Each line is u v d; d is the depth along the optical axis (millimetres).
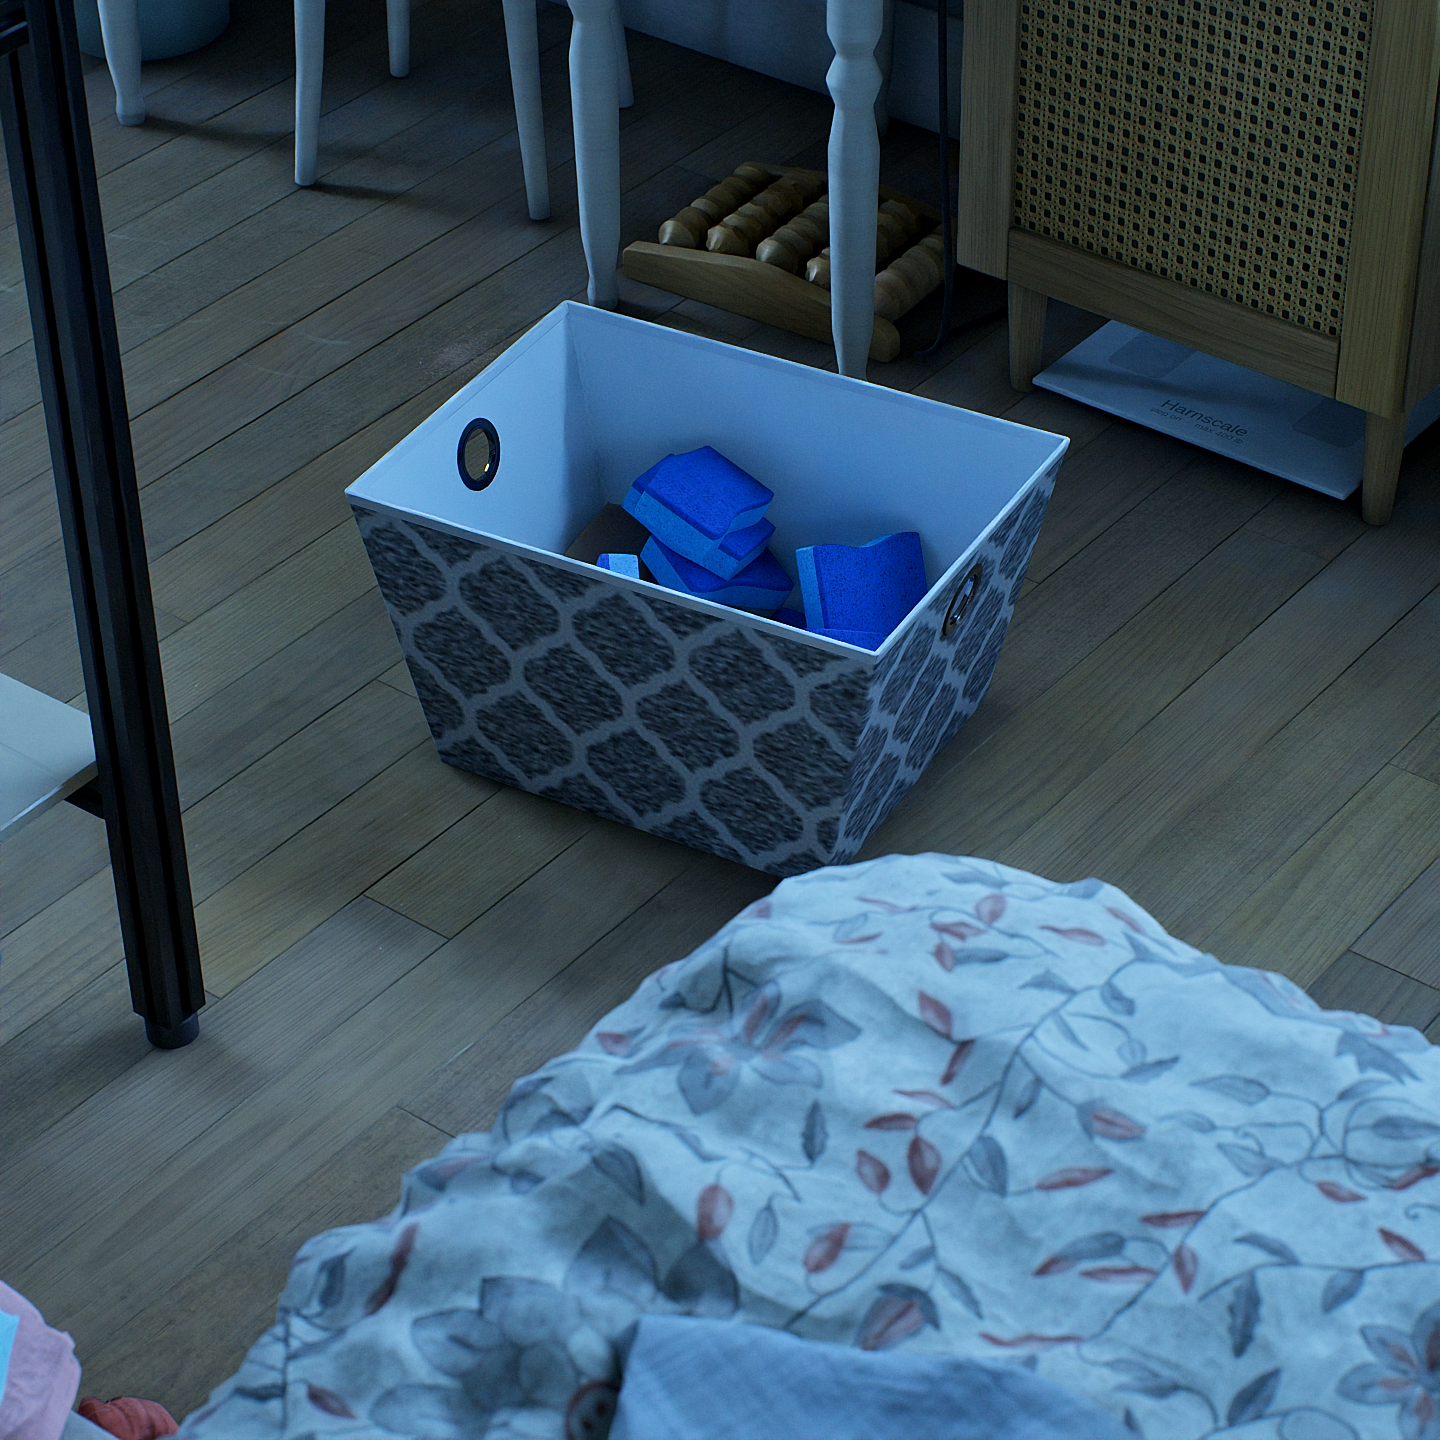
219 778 2664
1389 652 2769
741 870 2570
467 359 3135
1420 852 2575
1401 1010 2440
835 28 2848
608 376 2762
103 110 3519
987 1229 1289
